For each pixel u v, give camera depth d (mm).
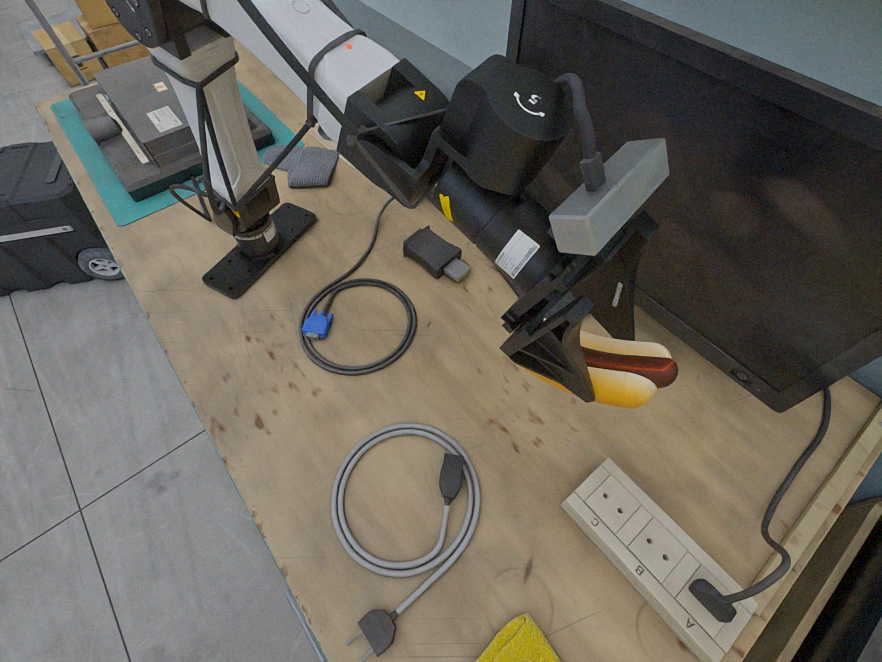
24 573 1150
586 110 220
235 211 551
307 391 571
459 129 282
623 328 373
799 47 448
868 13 398
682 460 521
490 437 537
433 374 584
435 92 329
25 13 3002
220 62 425
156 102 828
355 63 311
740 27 477
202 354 602
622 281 342
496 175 279
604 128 444
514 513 489
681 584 422
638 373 334
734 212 387
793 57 455
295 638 1072
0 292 1633
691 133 379
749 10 463
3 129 2252
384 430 536
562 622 433
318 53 302
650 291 513
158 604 1111
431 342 612
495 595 446
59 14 2767
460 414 553
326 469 516
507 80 259
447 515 477
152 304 650
